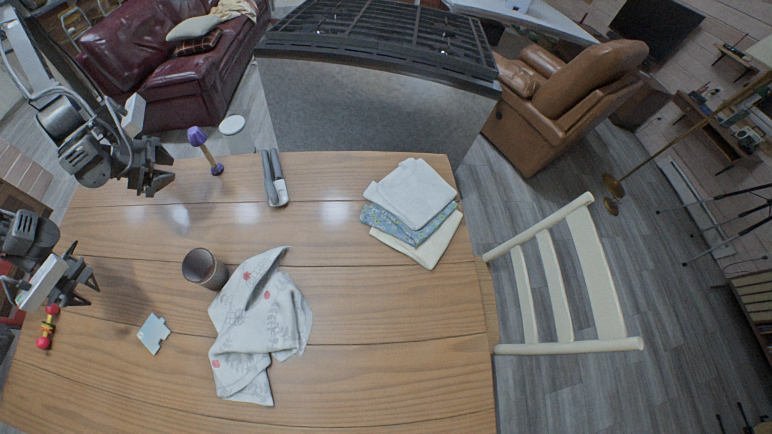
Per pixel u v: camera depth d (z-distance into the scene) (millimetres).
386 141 884
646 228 1395
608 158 1761
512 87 1276
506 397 962
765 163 870
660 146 1713
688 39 1237
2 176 1181
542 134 1258
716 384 793
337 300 514
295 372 445
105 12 1909
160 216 606
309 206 619
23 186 1360
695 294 1102
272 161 648
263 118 1843
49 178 1607
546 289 1215
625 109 1832
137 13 1252
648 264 1247
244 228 591
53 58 385
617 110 1932
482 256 861
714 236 1220
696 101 1202
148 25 1345
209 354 423
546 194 1532
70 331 446
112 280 518
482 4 1565
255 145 1706
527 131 1364
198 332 474
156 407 391
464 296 513
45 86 239
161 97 1455
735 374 794
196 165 686
